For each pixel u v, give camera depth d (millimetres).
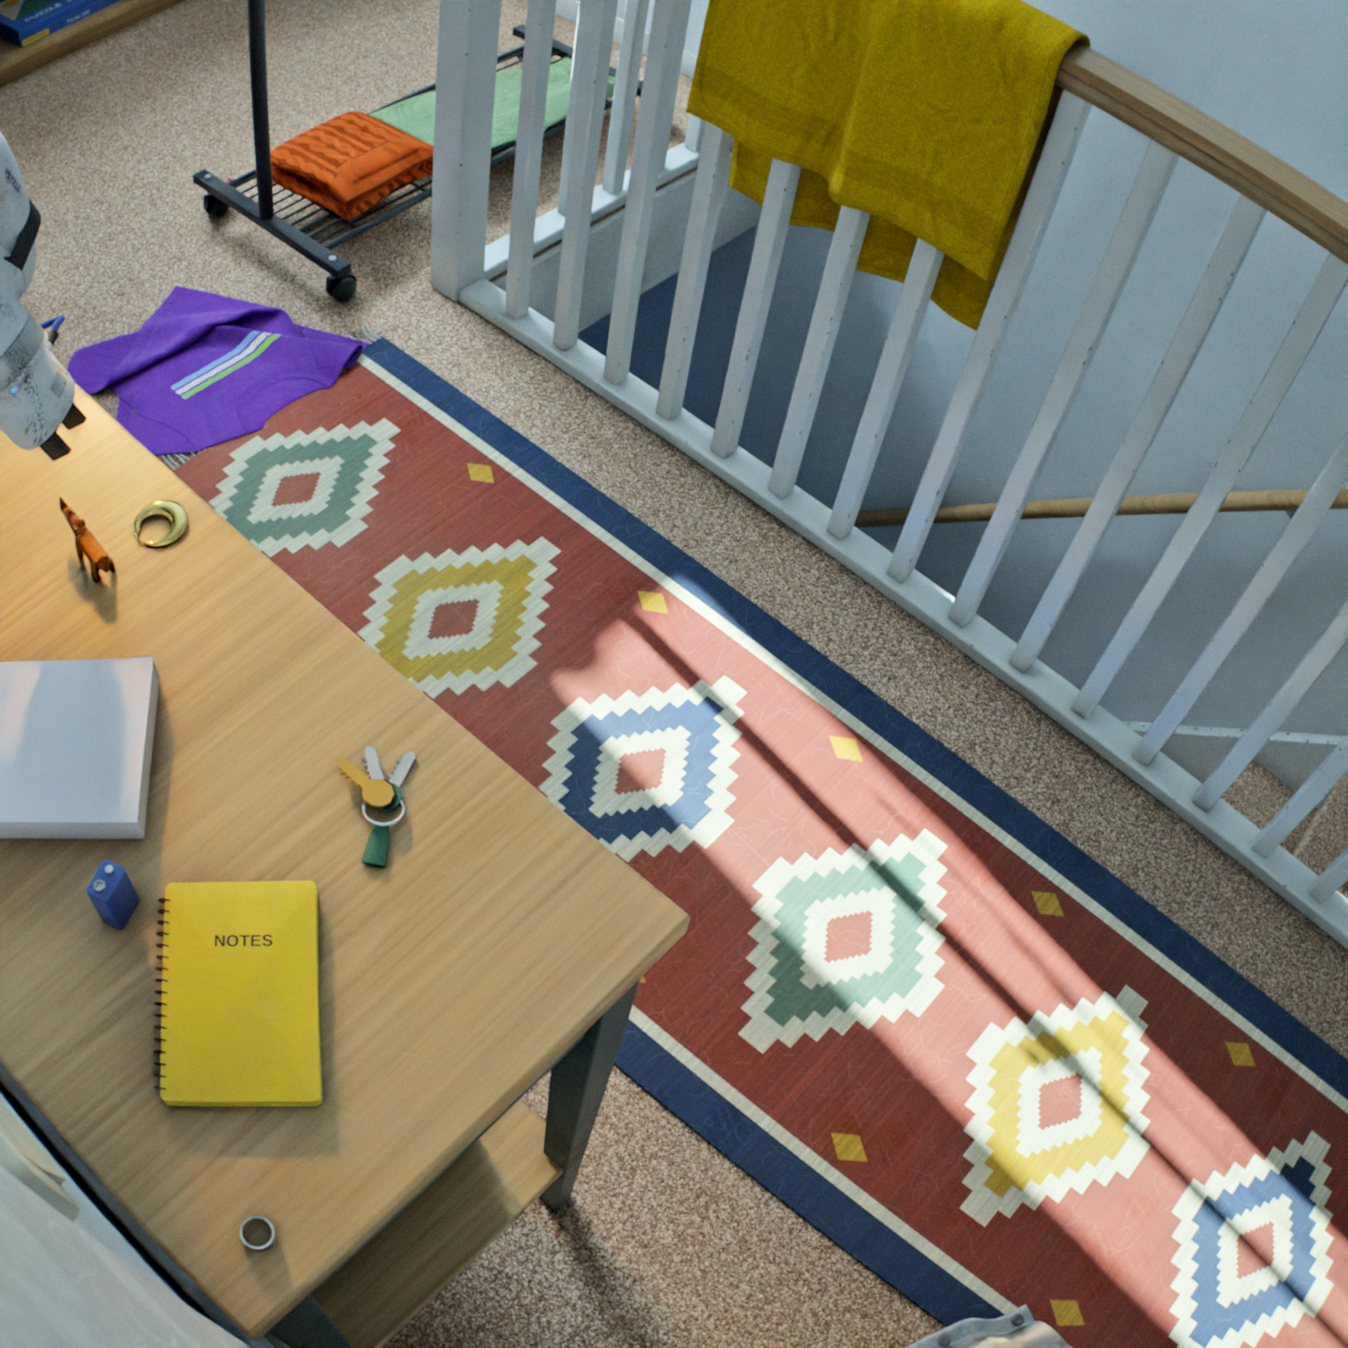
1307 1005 1789
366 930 850
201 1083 765
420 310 2346
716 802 1859
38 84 2707
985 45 1371
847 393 3263
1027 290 2712
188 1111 765
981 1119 1645
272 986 808
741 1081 1641
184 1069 768
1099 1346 1481
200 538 1006
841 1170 1589
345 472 2105
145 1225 720
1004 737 1985
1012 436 2996
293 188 2352
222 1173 747
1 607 948
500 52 2901
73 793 846
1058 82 1357
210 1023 787
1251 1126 1669
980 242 1565
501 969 848
